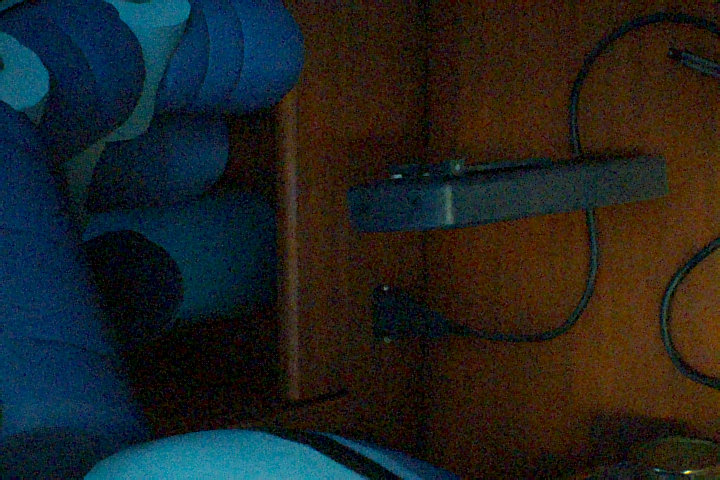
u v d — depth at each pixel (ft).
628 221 1.917
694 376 1.847
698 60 1.763
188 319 2.150
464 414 2.212
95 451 0.216
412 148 2.194
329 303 2.117
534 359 2.083
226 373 2.288
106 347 0.241
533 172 1.640
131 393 0.236
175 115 0.421
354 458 0.202
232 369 2.314
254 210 2.208
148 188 0.419
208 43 0.373
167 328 0.451
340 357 2.149
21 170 0.268
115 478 0.198
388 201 1.602
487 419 2.174
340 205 2.105
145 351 2.434
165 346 2.472
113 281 0.432
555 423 2.067
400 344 2.236
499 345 2.134
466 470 2.224
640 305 1.919
